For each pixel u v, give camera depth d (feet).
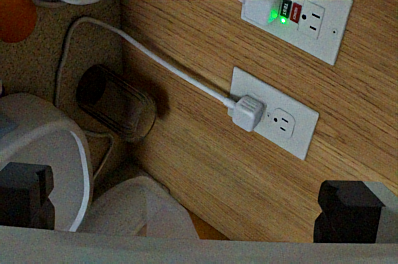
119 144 2.482
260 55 1.631
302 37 1.460
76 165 1.774
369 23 1.301
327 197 0.330
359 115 1.492
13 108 1.514
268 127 1.770
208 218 2.418
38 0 1.541
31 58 1.658
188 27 1.783
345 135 1.573
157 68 2.035
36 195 0.299
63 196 1.795
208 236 2.406
